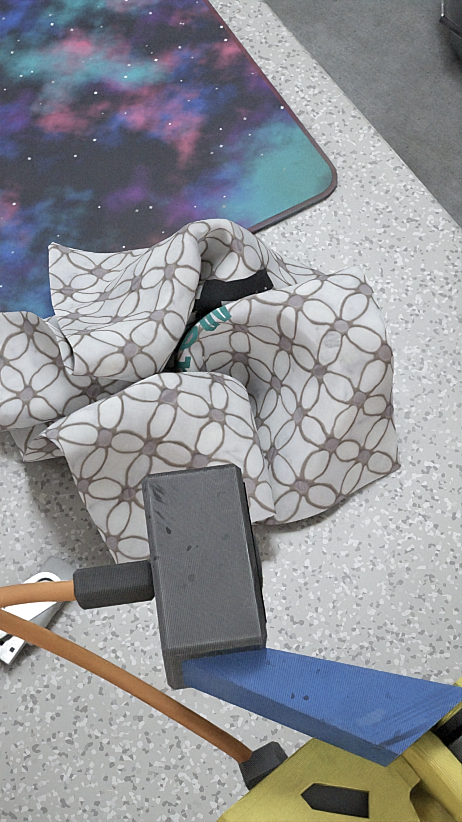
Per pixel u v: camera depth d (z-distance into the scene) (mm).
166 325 578
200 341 611
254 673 251
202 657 251
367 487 618
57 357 614
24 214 695
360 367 577
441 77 1968
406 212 696
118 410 557
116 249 683
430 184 1870
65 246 685
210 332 607
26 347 622
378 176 708
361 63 1984
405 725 249
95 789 552
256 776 294
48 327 604
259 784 265
